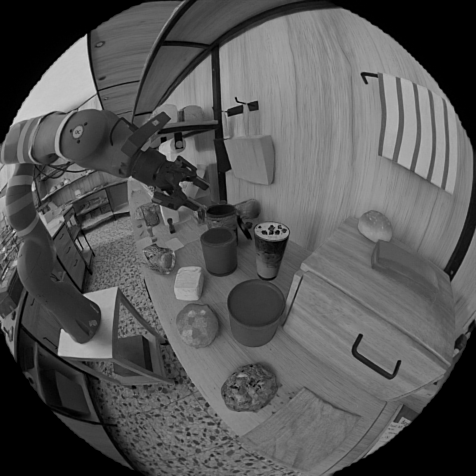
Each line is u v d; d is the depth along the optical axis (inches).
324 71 8.01
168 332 11.79
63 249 38.50
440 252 5.45
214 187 35.65
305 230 20.33
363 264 7.66
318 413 4.92
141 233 26.61
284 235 13.88
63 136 3.98
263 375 8.28
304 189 18.04
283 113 15.11
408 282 5.12
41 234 8.70
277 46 8.83
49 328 13.92
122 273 65.38
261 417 5.67
